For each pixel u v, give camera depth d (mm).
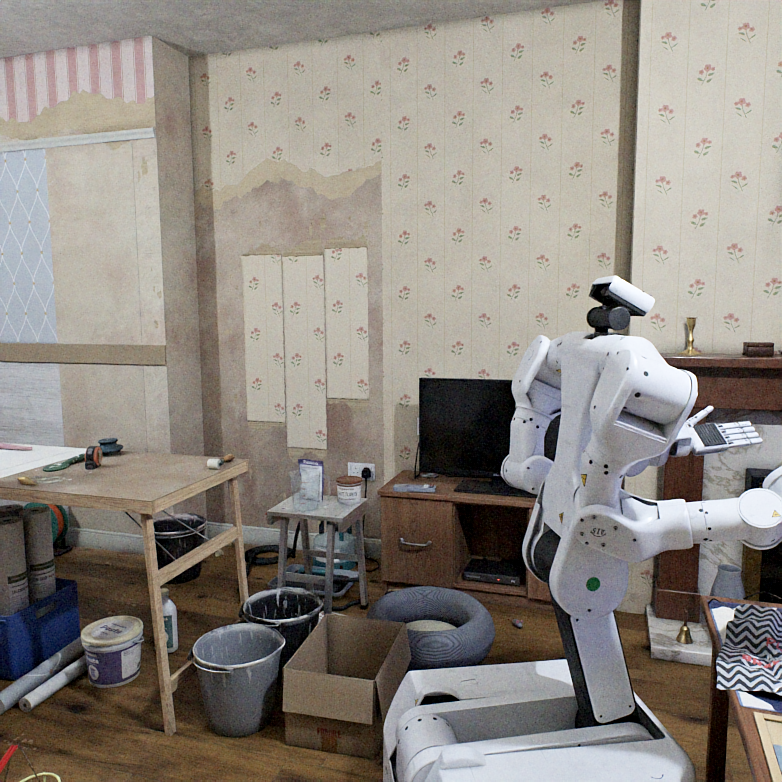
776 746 1035
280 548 2674
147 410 3515
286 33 3248
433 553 3000
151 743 2043
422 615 2743
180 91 3489
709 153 2596
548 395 1628
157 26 3157
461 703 1580
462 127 3159
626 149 2957
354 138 3322
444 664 2359
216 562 3486
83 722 2149
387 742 1641
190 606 2976
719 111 2570
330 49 3307
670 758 1386
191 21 3104
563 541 1378
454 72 3141
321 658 2308
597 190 3012
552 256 3103
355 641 2337
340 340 3466
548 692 1607
